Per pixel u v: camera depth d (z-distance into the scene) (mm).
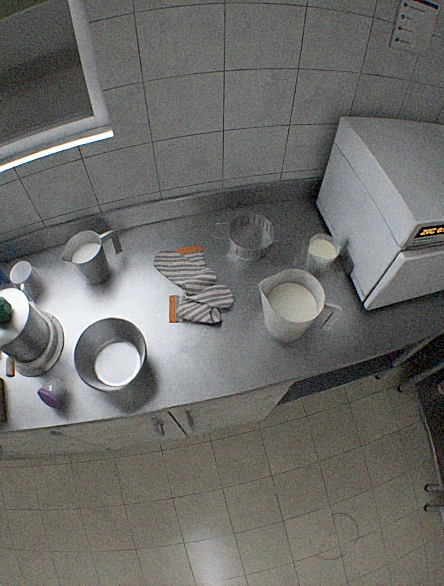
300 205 1201
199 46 653
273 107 863
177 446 1675
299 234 1144
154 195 1081
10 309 784
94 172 930
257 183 1125
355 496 1534
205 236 1138
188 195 1100
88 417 885
